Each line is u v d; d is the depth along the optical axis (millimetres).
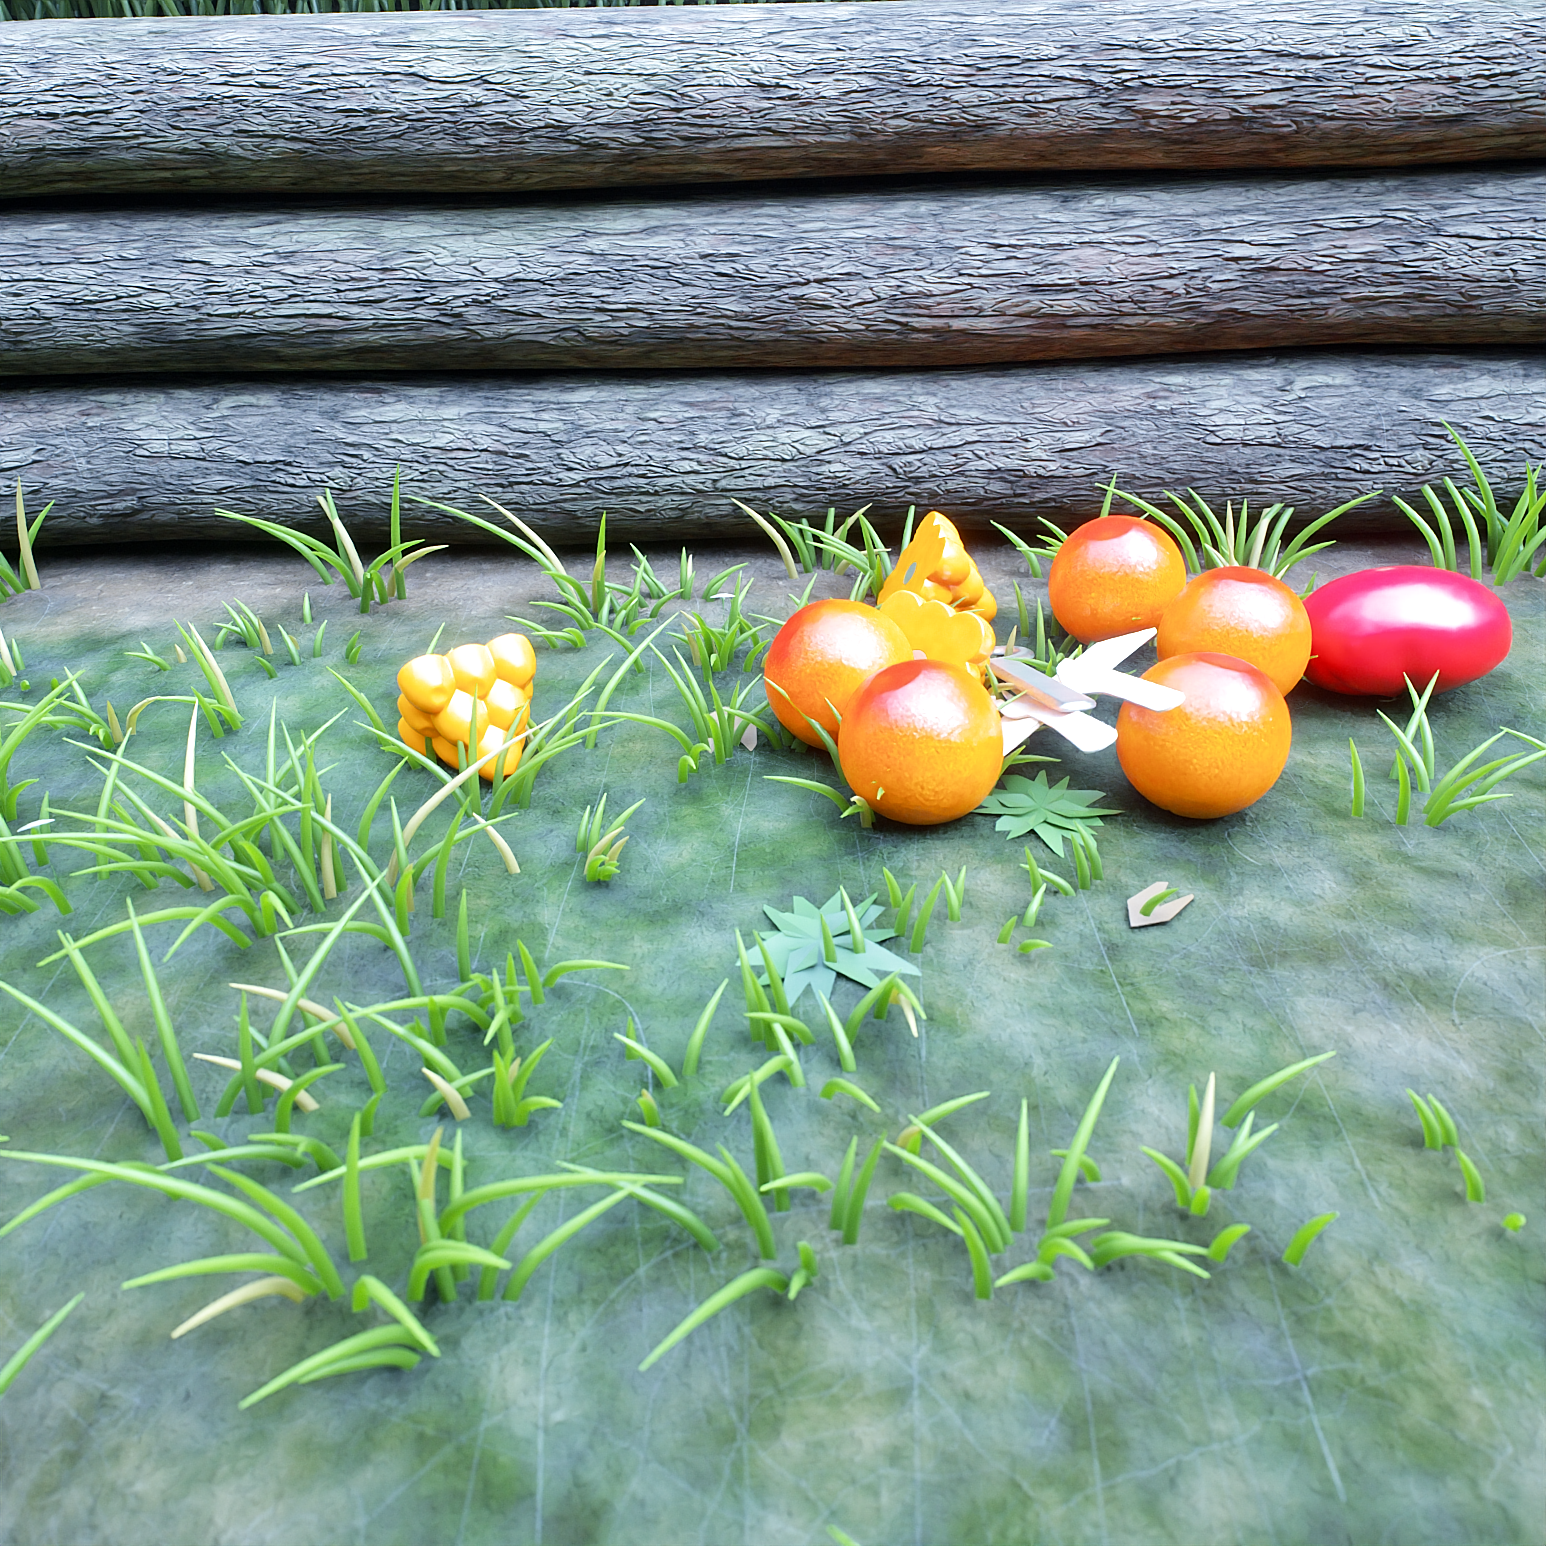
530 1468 353
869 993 485
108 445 875
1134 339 839
